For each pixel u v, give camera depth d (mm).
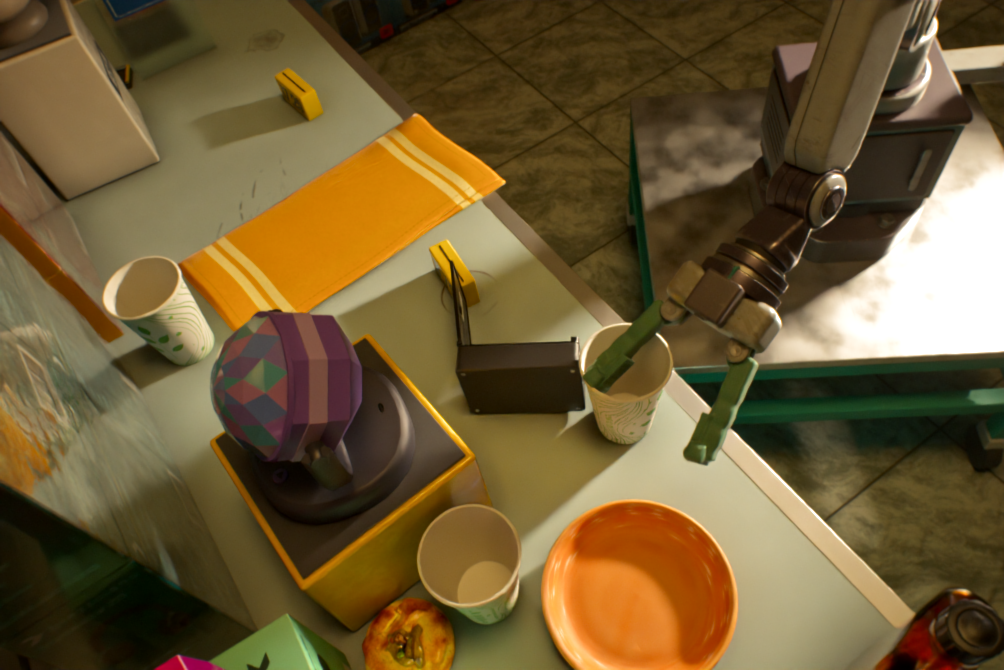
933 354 972
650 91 1826
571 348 692
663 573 656
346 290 879
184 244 947
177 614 566
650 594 647
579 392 721
